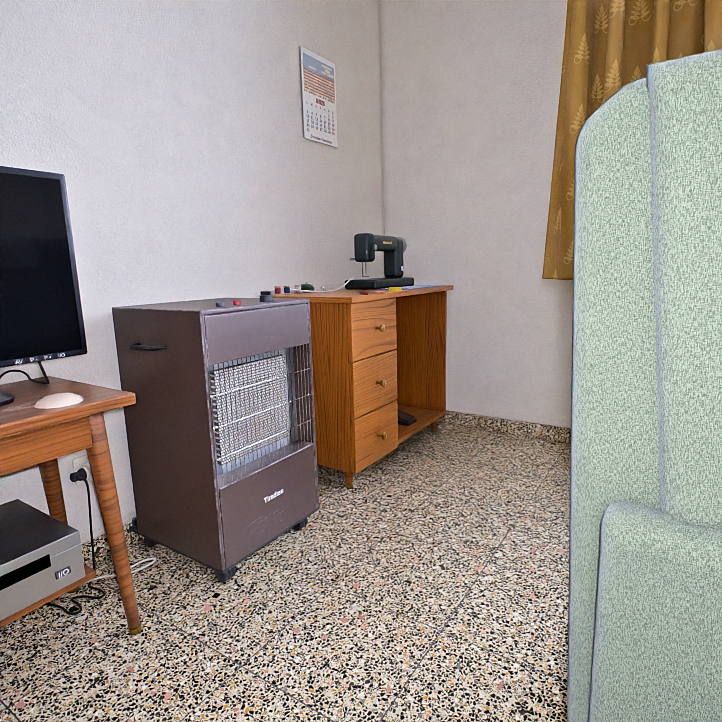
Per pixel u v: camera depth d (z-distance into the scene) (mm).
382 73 2591
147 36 1512
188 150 1663
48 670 1096
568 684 584
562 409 2366
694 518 448
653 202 440
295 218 2132
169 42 1575
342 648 1134
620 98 447
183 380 1279
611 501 504
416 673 1059
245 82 1845
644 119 436
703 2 1782
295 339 1497
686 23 1803
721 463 430
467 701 988
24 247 1084
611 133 451
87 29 1366
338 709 978
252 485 1392
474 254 2479
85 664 1109
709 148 398
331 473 2102
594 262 477
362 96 2474
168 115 1591
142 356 1364
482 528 1631
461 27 2331
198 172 1703
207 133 1721
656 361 461
